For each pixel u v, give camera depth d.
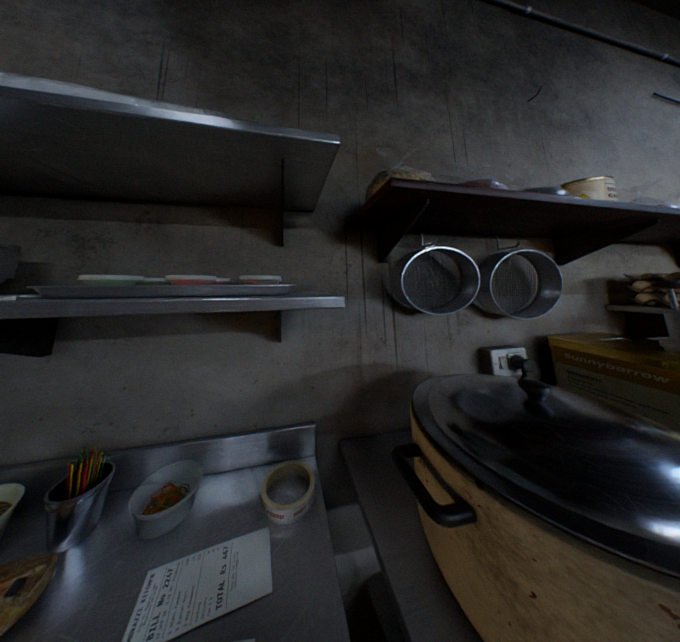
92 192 0.427
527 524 0.171
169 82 0.527
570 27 0.933
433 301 0.559
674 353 0.448
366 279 0.549
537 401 0.278
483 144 0.719
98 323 0.417
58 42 0.488
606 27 1.023
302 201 0.482
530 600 0.166
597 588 0.145
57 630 0.221
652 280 0.667
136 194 0.438
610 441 0.212
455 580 0.214
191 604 0.237
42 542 0.297
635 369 0.448
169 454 0.395
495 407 0.272
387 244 0.515
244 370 0.456
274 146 0.292
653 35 1.112
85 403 0.393
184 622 0.224
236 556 0.279
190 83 0.538
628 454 0.198
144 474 0.383
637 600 0.136
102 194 0.437
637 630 0.135
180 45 0.549
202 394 0.433
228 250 0.490
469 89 0.747
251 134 0.269
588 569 0.148
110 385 0.405
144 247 0.455
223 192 0.432
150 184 0.396
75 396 0.391
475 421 0.256
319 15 0.663
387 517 0.312
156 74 0.523
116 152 0.302
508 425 0.241
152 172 0.355
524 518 0.174
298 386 0.473
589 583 0.148
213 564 0.271
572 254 0.659
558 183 0.766
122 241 0.448
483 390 0.313
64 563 0.274
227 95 0.553
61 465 0.362
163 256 0.460
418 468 0.285
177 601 0.239
